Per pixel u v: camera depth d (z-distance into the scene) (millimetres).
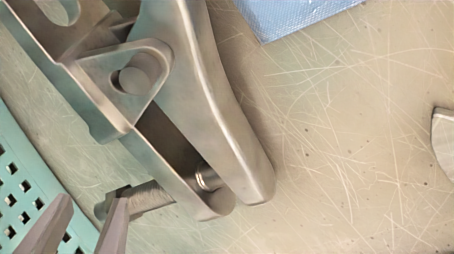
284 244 271
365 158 200
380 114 182
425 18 146
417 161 185
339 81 183
